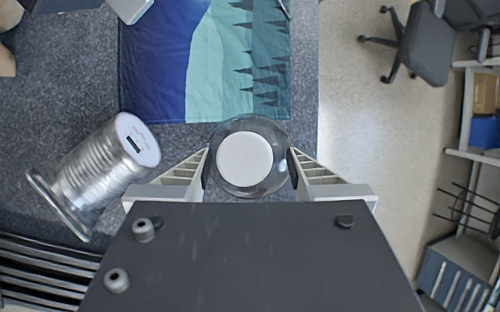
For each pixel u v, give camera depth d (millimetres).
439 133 1911
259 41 415
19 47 305
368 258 61
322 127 1567
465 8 1088
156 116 397
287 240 69
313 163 133
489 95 1621
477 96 1664
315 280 56
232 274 59
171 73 389
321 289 54
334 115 1572
